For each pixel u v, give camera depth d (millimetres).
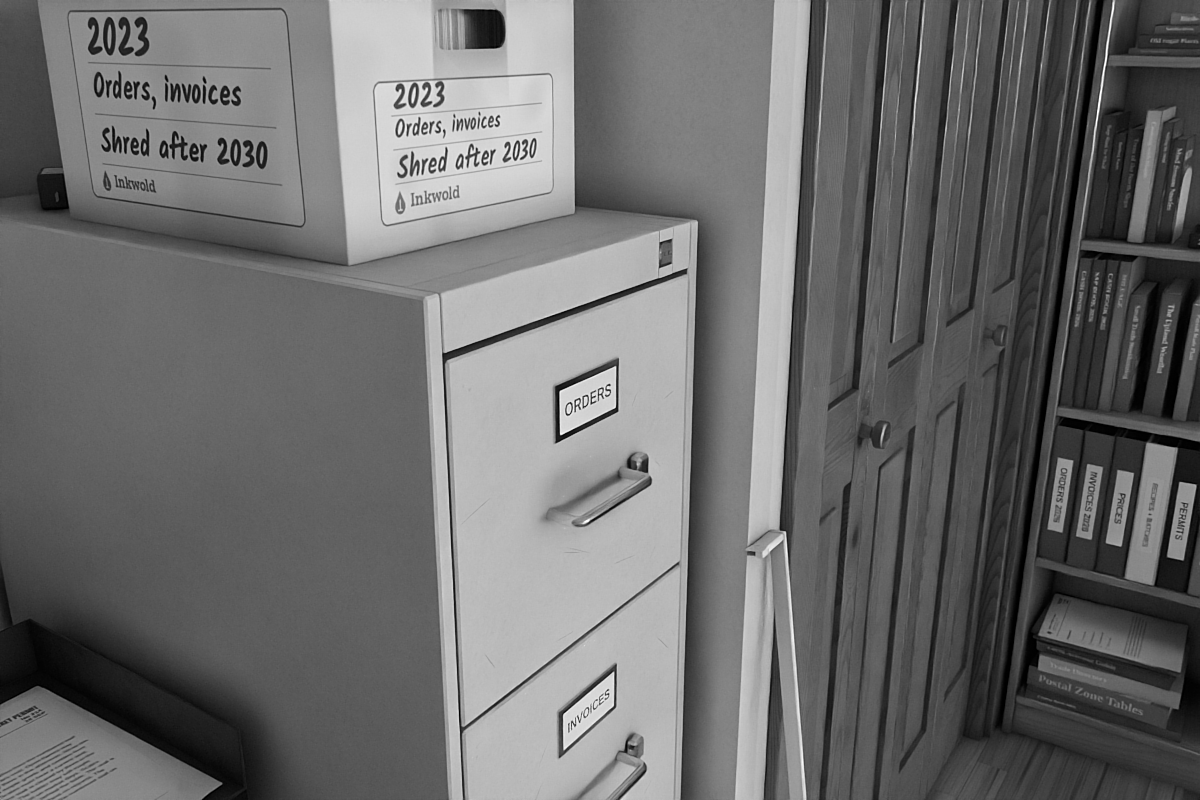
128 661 1108
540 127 995
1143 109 2230
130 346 955
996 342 1920
